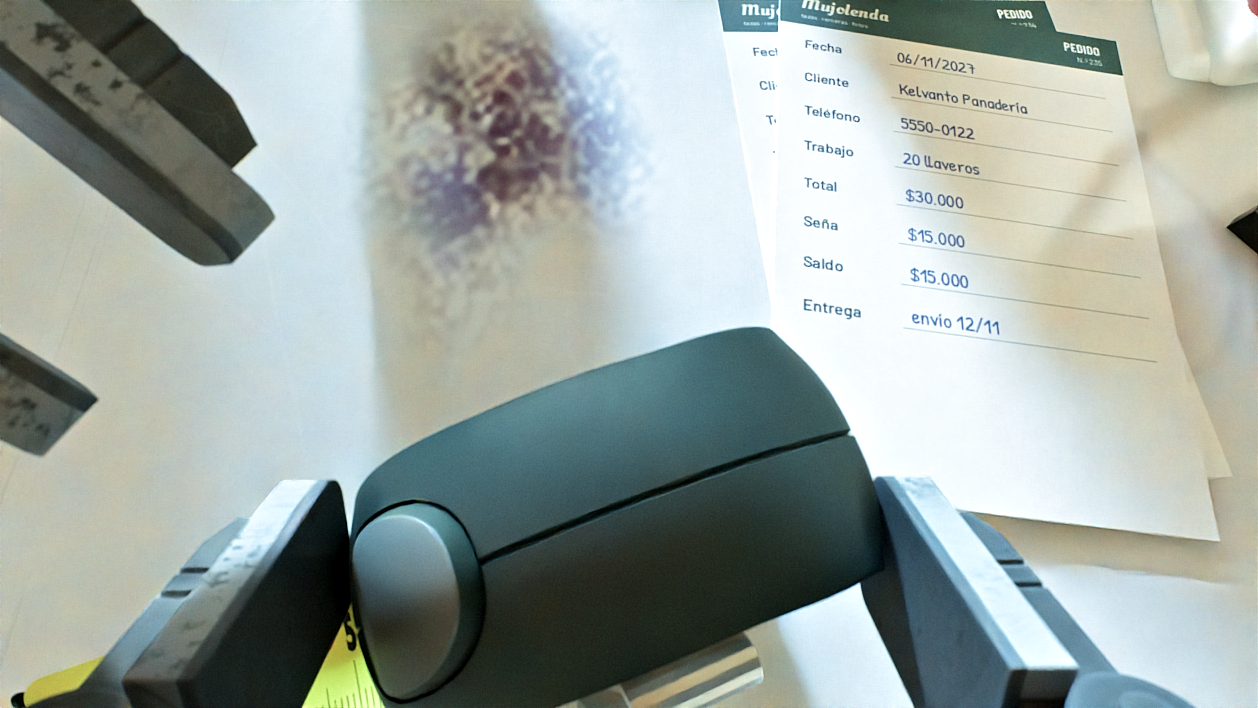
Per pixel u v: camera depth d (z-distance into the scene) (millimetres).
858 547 88
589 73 192
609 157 182
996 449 162
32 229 159
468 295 164
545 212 175
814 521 85
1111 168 197
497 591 78
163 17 184
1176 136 206
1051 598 82
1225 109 212
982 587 78
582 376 88
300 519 88
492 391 157
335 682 121
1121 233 189
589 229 174
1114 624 152
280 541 84
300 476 146
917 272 177
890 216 183
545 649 77
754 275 174
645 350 164
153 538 139
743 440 85
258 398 151
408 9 193
